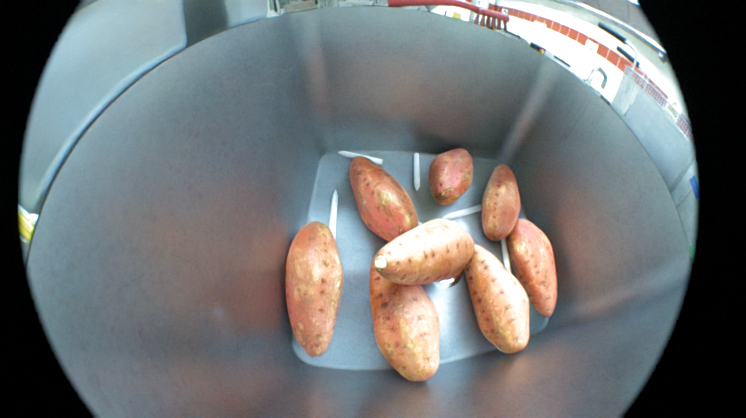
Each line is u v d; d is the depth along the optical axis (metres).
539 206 0.302
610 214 0.118
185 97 0.077
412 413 0.086
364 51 0.269
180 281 0.078
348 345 0.235
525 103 0.293
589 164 0.163
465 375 0.143
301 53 0.253
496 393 0.080
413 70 0.292
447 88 0.312
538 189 0.306
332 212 0.351
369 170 0.321
